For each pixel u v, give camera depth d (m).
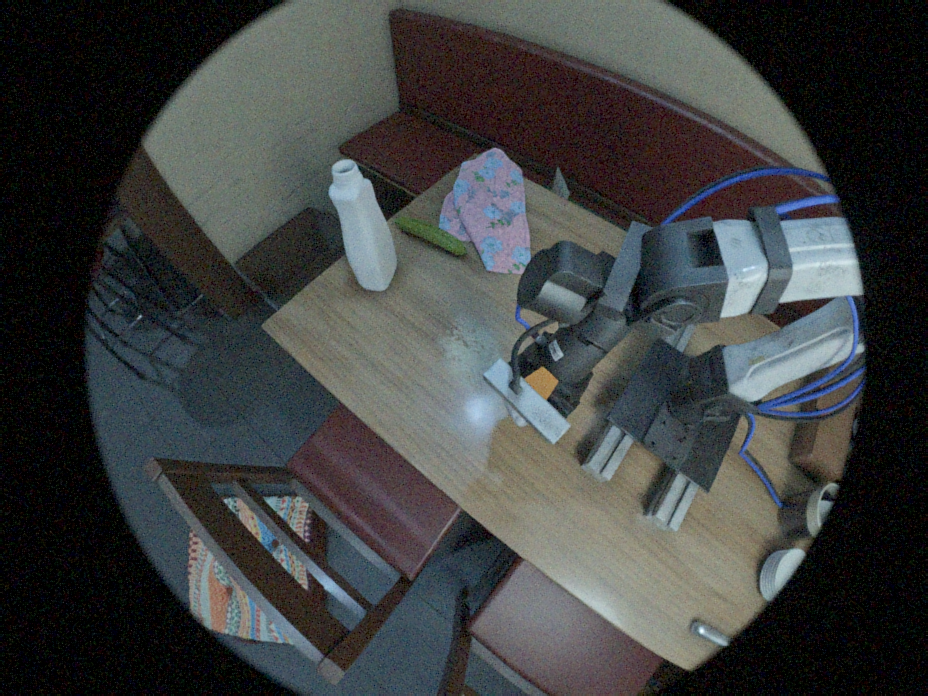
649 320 0.266
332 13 1.001
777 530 0.496
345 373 0.607
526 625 0.657
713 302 0.249
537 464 0.546
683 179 0.983
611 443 0.524
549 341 0.372
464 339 0.644
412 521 0.746
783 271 0.214
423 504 0.764
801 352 0.315
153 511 1.082
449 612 1.011
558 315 0.307
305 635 0.371
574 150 1.153
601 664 0.619
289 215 1.407
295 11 0.894
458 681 0.476
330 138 1.343
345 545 1.090
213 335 1.428
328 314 0.661
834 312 0.283
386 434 0.560
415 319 0.662
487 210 0.761
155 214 0.941
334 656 0.363
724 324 0.679
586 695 0.587
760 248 0.226
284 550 0.984
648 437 0.514
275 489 1.159
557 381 0.345
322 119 1.260
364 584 1.038
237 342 1.416
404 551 0.718
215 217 1.140
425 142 1.388
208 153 0.989
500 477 0.535
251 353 1.395
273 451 1.219
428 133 1.420
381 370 0.611
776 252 0.216
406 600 1.023
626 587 0.465
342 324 0.652
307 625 0.393
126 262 1.435
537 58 0.984
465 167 0.838
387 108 1.479
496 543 1.111
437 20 1.082
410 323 0.657
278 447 1.227
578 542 0.495
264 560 0.458
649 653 0.625
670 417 0.529
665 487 0.517
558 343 0.355
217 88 0.878
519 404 0.309
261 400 1.305
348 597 0.533
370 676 0.910
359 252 0.589
